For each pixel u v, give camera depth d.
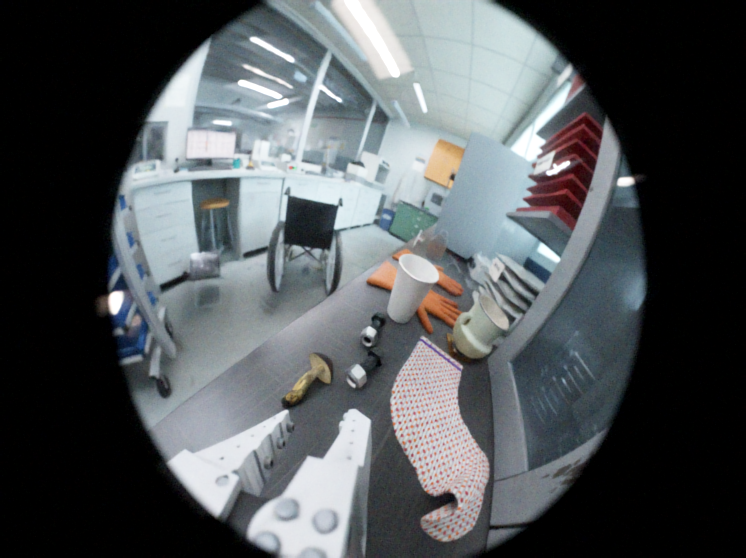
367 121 2.973
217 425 0.073
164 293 0.681
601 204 0.081
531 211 0.249
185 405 0.064
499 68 0.793
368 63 1.594
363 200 3.288
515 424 0.119
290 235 1.239
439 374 0.210
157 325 0.375
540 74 0.511
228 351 0.759
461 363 0.246
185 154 0.700
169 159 0.583
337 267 1.265
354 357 0.199
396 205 4.375
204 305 0.874
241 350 0.816
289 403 0.119
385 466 0.104
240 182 1.089
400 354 0.227
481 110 1.713
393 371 0.200
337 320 0.239
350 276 2.024
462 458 0.114
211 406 0.081
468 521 0.054
